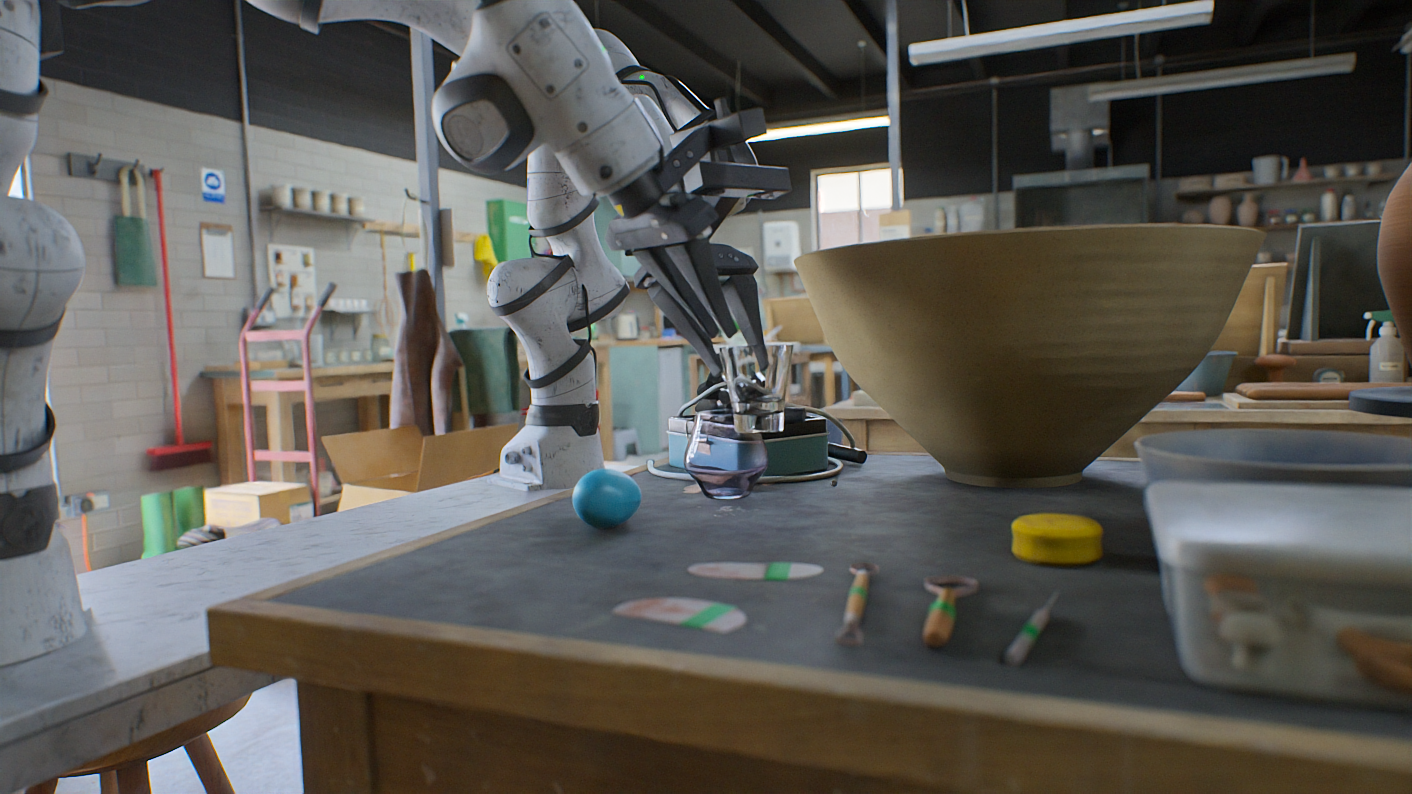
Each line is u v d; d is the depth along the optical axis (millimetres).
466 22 865
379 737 667
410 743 656
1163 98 6787
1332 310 2618
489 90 759
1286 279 6576
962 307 892
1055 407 938
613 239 882
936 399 980
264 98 4342
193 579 980
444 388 3043
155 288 3836
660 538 840
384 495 2623
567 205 1456
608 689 529
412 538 1149
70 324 3517
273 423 3924
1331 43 6292
